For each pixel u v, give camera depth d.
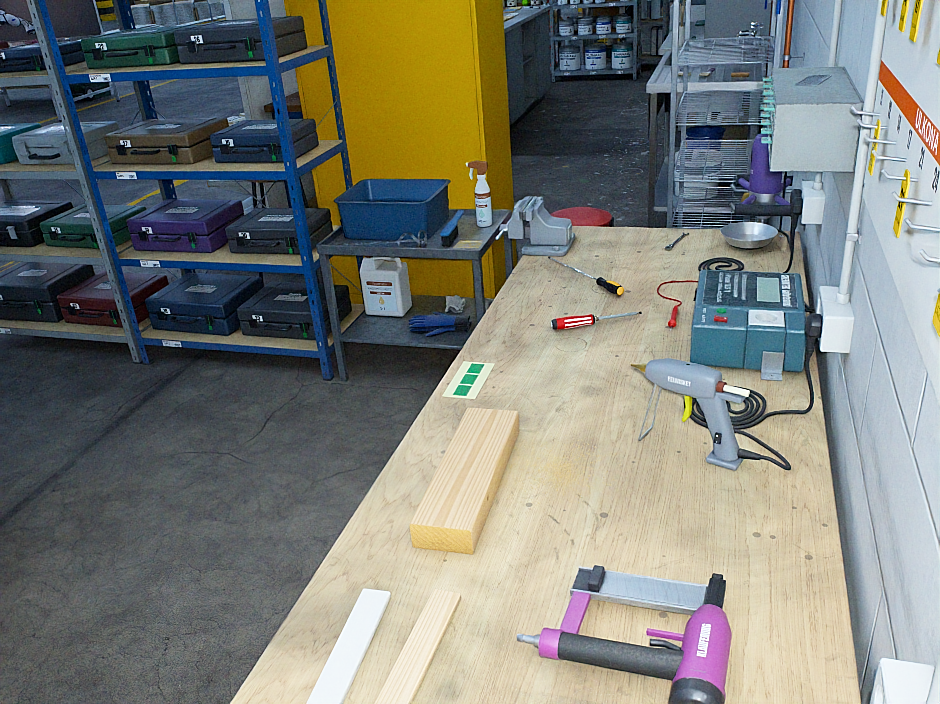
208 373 3.822
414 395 3.489
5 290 4.105
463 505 1.277
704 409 1.377
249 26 3.099
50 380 3.889
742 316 1.664
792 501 1.296
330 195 4.094
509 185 4.192
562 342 1.845
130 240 3.910
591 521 1.293
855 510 1.223
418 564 1.237
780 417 1.508
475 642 1.093
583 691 1.010
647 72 9.992
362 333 3.570
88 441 3.367
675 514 1.291
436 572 1.218
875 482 1.088
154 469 3.145
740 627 1.079
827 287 1.486
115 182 7.232
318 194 4.111
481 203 3.430
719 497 1.319
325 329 3.581
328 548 2.658
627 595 1.112
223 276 4.057
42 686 2.238
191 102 10.743
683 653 0.990
